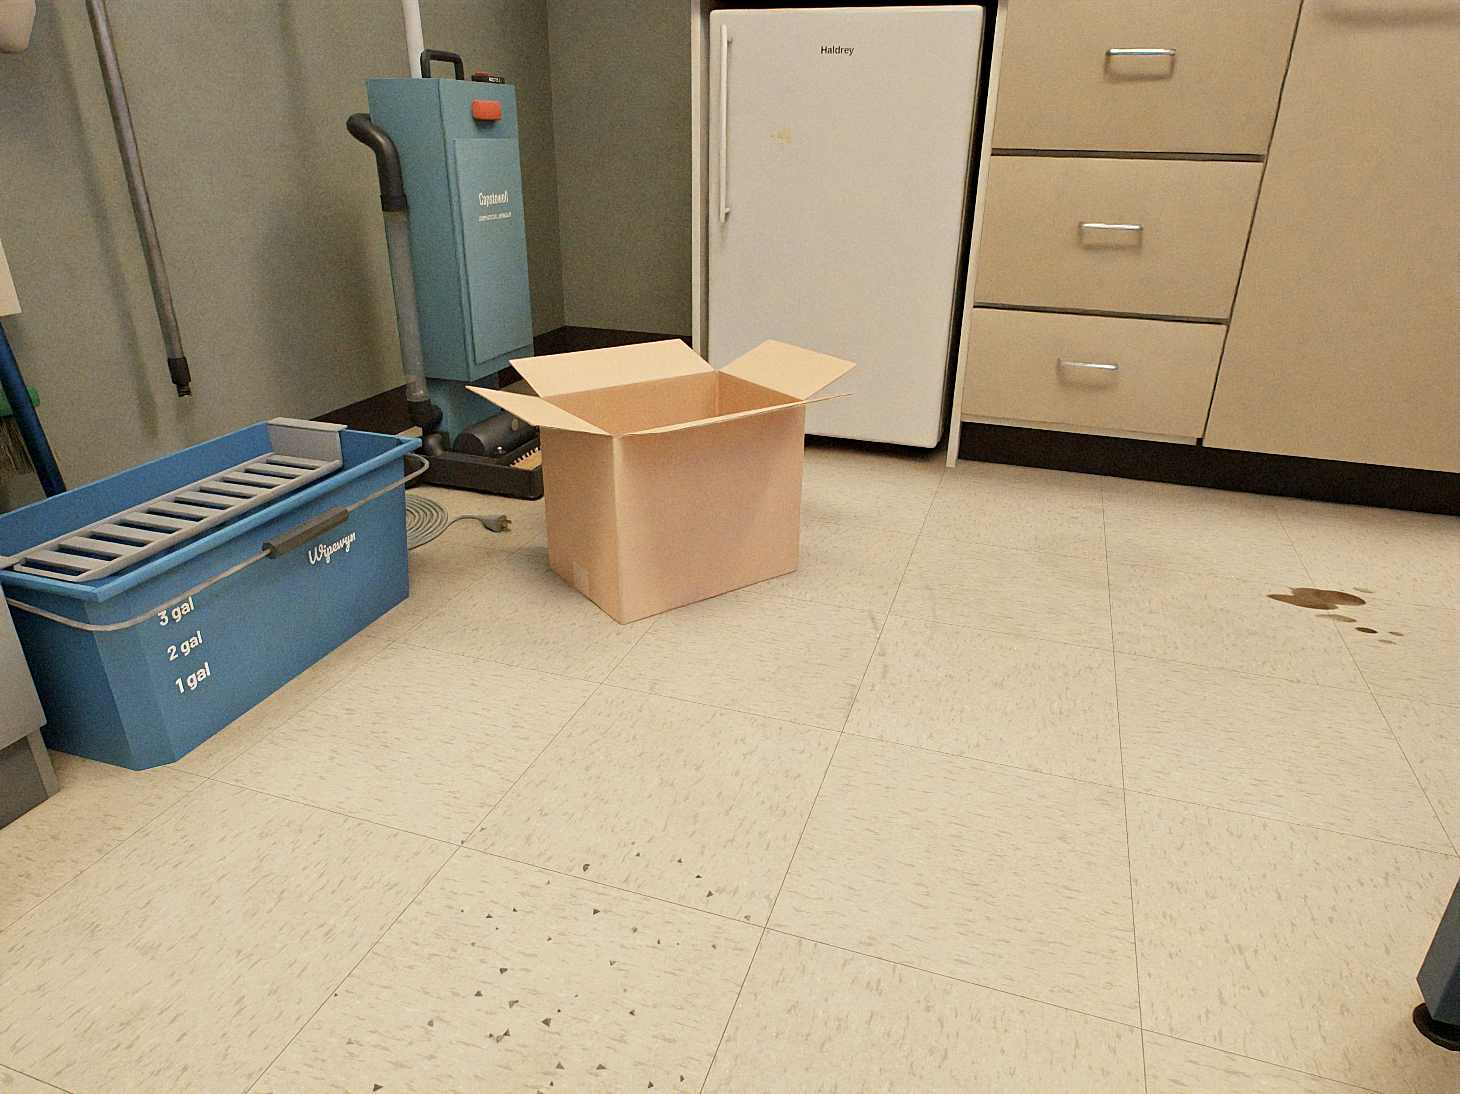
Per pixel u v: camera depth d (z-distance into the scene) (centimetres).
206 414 159.4
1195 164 158.2
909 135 170.2
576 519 133.2
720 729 107.4
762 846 89.9
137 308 144.6
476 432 177.7
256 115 160.4
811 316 188.6
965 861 88.6
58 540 106.6
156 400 149.9
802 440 137.7
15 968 75.5
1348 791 99.1
